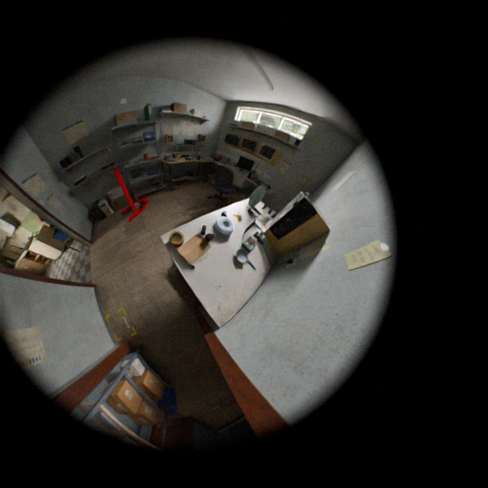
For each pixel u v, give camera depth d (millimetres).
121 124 436
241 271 534
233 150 1564
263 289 440
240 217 750
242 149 1353
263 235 641
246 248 594
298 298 171
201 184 2409
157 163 1658
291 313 152
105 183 1271
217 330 376
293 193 1011
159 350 675
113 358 313
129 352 577
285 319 155
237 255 574
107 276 1067
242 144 1194
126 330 747
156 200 1908
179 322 908
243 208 852
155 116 647
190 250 565
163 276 1182
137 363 425
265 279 518
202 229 635
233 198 2203
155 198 1946
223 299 451
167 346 720
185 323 906
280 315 188
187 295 1088
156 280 1147
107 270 1110
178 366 561
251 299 450
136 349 626
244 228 711
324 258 143
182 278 1190
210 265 545
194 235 636
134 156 1211
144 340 722
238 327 304
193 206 1861
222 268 539
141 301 988
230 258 574
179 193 2078
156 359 592
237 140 1197
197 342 774
